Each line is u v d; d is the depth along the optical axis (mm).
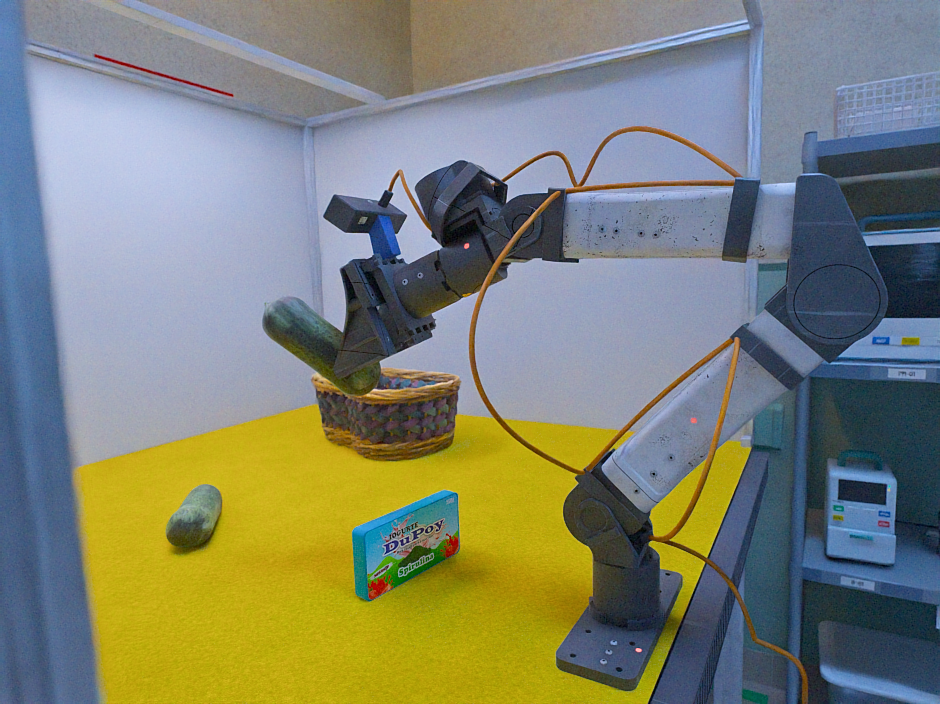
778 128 1605
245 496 968
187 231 1349
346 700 485
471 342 435
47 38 1162
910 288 1207
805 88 1564
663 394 501
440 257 595
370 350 620
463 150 1413
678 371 1226
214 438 1351
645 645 527
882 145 1169
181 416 1351
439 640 562
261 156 1518
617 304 1273
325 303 1690
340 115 1563
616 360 1289
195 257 1368
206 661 543
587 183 1274
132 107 1234
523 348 1397
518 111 1332
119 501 965
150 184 1272
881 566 1317
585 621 567
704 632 565
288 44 1670
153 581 695
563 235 531
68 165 1133
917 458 1537
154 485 1039
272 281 1561
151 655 554
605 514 537
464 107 1398
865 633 1542
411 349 1559
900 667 1407
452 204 574
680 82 1158
